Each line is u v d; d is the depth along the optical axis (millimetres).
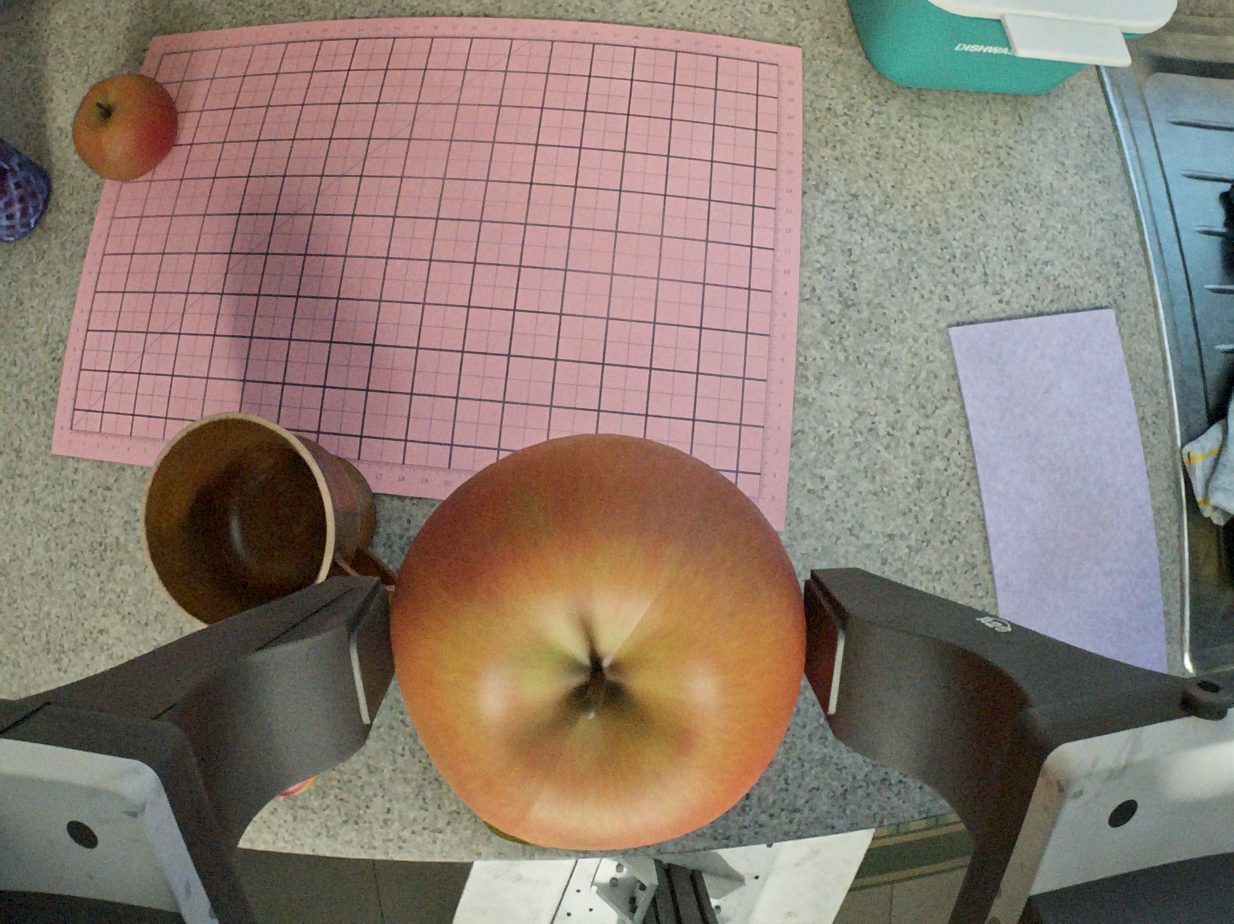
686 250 408
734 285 407
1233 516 412
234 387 395
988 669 84
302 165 407
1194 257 427
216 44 413
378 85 412
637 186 410
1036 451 404
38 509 388
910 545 401
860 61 425
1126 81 431
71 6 418
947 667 91
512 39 417
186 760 53
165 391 394
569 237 407
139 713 70
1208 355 421
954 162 421
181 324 397
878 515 401
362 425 395
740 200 411
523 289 404
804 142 419
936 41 359
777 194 412
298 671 94
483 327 401
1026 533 400
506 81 414
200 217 403
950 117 424
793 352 405
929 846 1262
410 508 395
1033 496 402
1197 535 403
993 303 414
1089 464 405
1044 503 402
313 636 95
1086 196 423
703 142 414
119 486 391
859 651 101
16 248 401
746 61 420
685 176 412
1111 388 409
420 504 395
